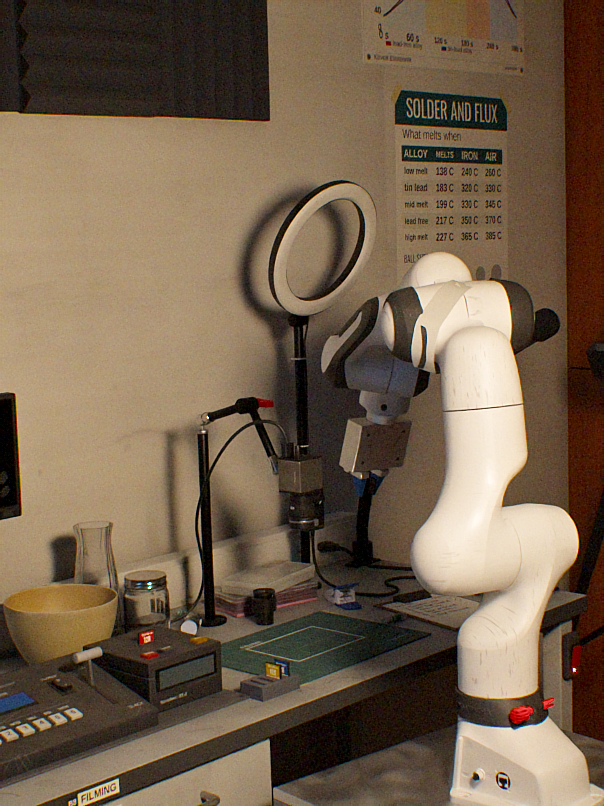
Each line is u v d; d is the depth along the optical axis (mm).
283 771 3075
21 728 1964
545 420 3709
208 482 2588
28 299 2525
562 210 3707
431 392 3362
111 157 2639
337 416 3130
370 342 2330
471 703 2015
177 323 2780
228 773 2083
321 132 3039
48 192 2542
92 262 2622
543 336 2656
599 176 3637
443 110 3326
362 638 2486
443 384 2015
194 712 2133
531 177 3599
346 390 3146
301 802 2039
